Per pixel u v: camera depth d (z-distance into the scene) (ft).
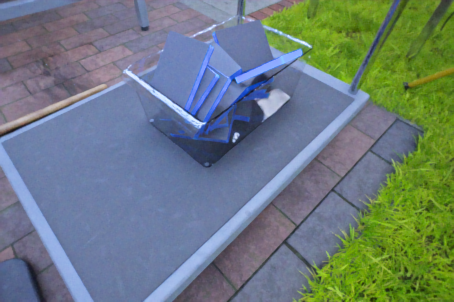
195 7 4.402
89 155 1.658
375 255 1.836
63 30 3.801
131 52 3.459
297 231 1.940
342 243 1.880
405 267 1.789
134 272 1.223
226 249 1.841
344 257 1.813
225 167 1.622
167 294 1.178
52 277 1.701
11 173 1.571
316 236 1.918
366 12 4.332
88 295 1.167
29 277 1.635
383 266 1.726
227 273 1.740
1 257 1.775
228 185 1.539
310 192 2.152
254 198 1.499
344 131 2.609
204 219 1.400
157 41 3.656
